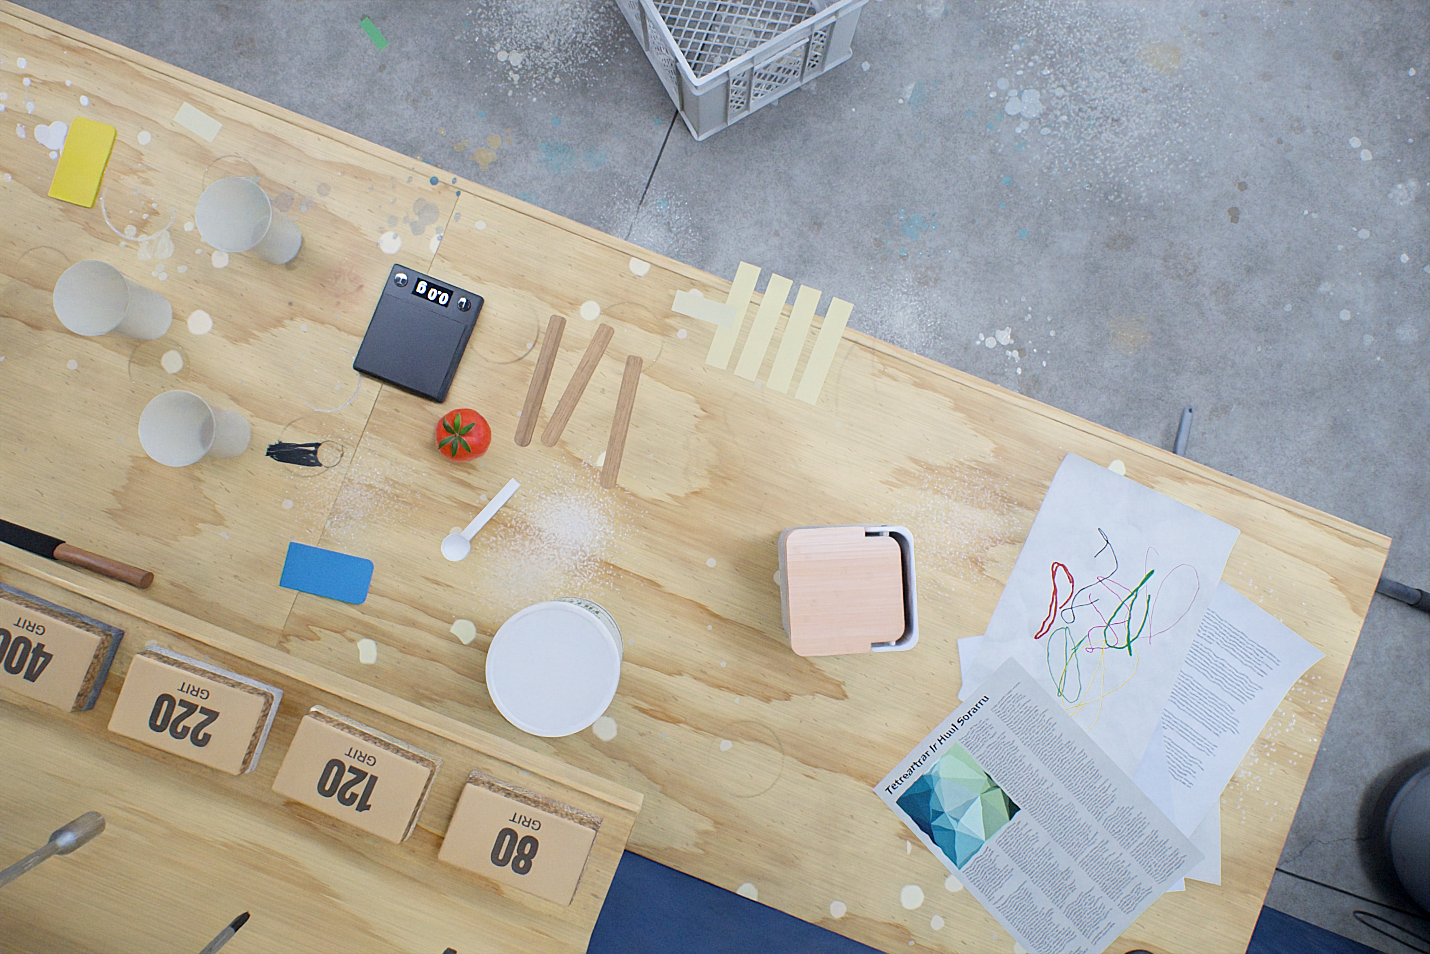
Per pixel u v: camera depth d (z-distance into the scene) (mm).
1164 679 885
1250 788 884
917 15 1831
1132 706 884
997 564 891
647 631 887
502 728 883
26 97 905
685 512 892
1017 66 1828
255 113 905
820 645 774
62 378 894
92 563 868
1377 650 1787
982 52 1829
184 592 886
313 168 903
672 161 1818
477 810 629
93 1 1824
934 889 879
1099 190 1819
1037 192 1819
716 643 887
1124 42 1831
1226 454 1800
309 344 896
